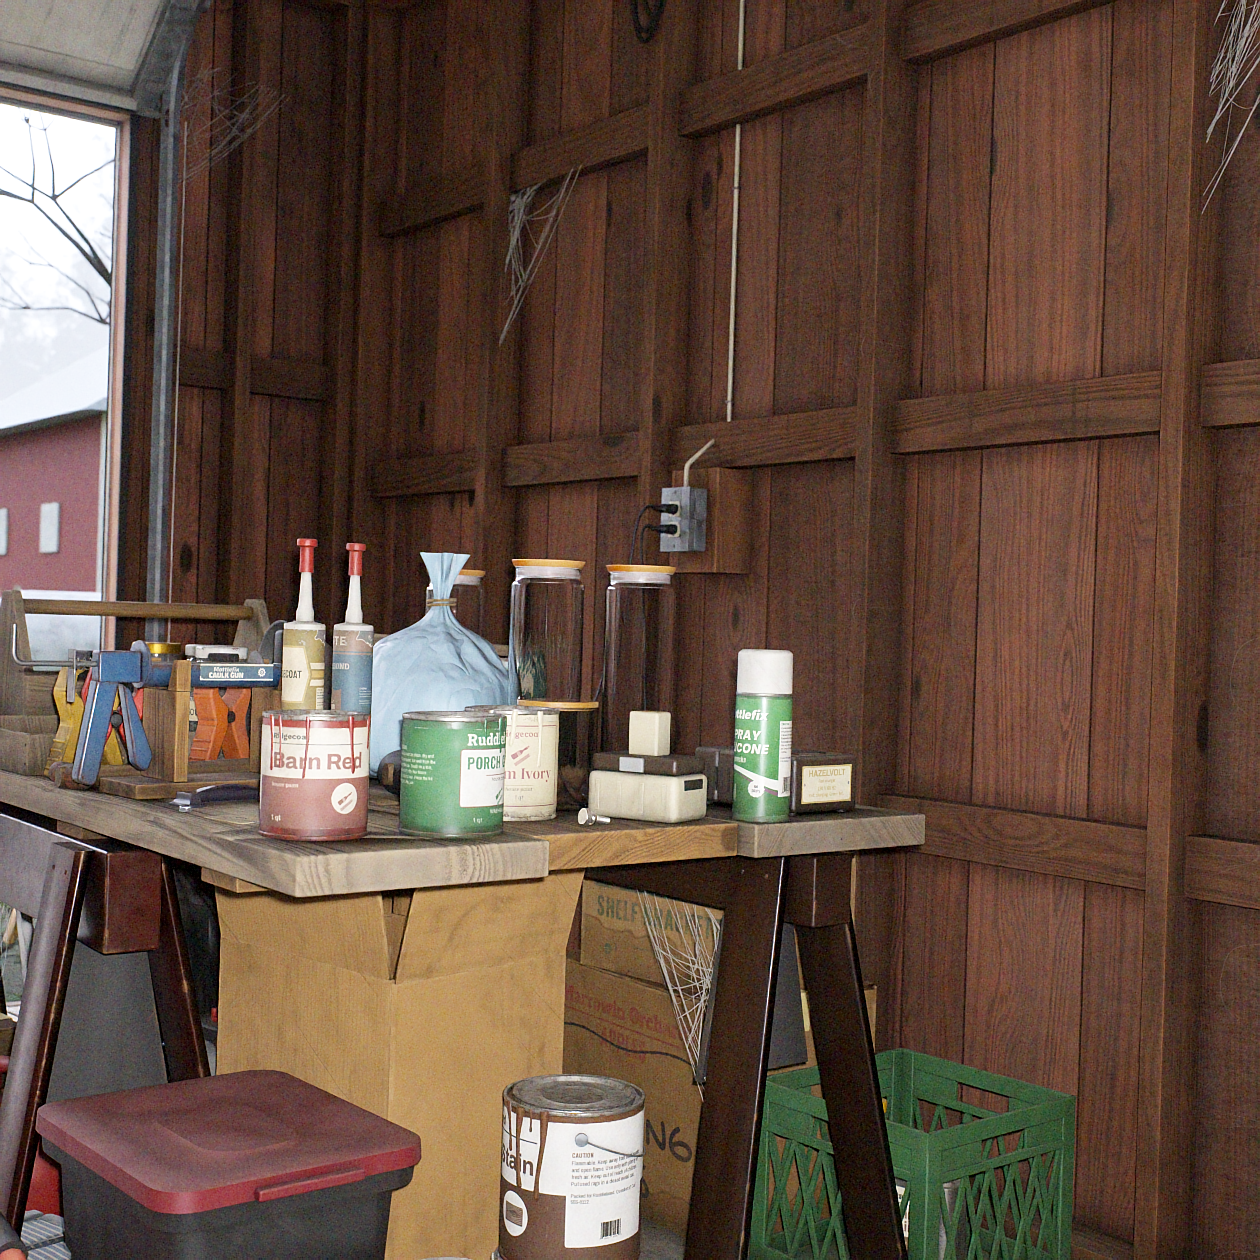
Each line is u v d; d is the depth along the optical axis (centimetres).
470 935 208.5
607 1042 274.8
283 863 156.0
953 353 283.6
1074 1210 260.5
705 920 260.8
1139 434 251.1
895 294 288.6
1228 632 241.3
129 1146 173.3
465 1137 210.5
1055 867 258.7
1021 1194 234.5
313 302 436.2
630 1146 194.5
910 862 288.7
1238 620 240.1
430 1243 206.6
